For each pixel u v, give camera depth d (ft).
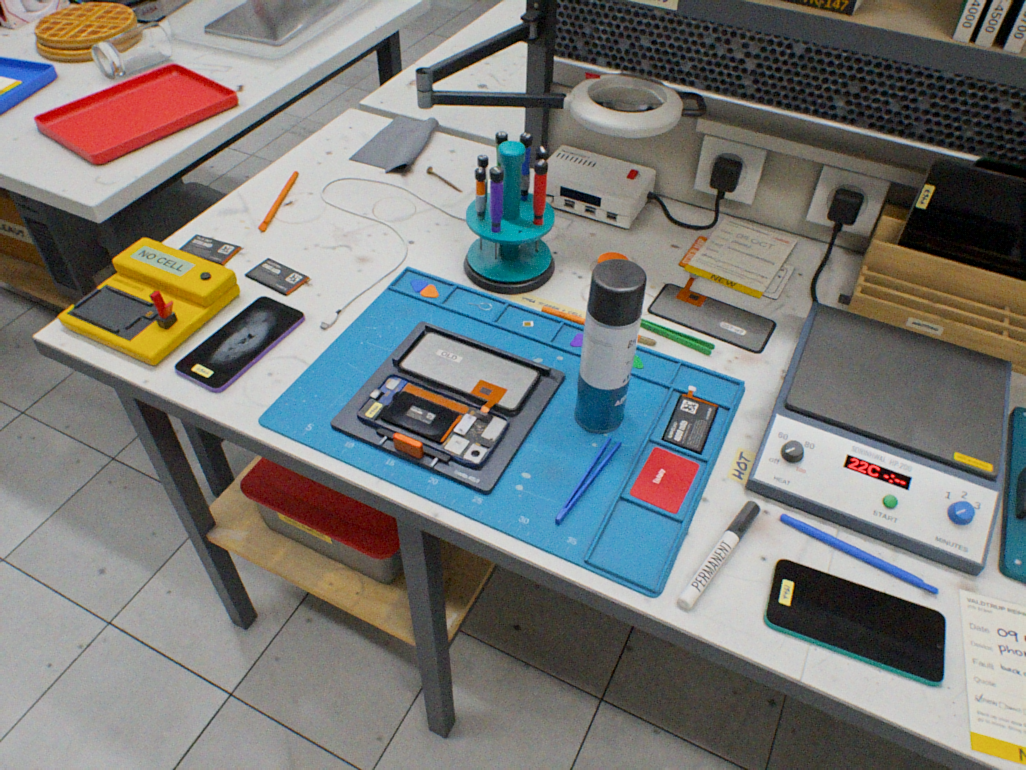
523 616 4.988
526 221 3.125
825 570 2.345
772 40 3.193
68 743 4.371
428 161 3.930
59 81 4.333
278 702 4.568
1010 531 2.409
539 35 3.374
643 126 2.876
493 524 2.423
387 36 5.058
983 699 2.073
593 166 3.643
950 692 2.089
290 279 3.232
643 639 4.896
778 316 3.158
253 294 3.180
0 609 4.927
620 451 2.637
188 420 2.803
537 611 5.014
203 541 4.142
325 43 4.744
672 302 3.192
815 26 2.466
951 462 2.429
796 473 2.486
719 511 2.487
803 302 3.223
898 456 2.467
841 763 4.394
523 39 3.302
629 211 3.469
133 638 4.825
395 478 2.538
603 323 2.340
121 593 5.029
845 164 3.195
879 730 2.076
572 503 2.449
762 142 3.296
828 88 3.214
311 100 9.796
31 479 5.640
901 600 2.250
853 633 2.176
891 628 2.188
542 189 2.984
